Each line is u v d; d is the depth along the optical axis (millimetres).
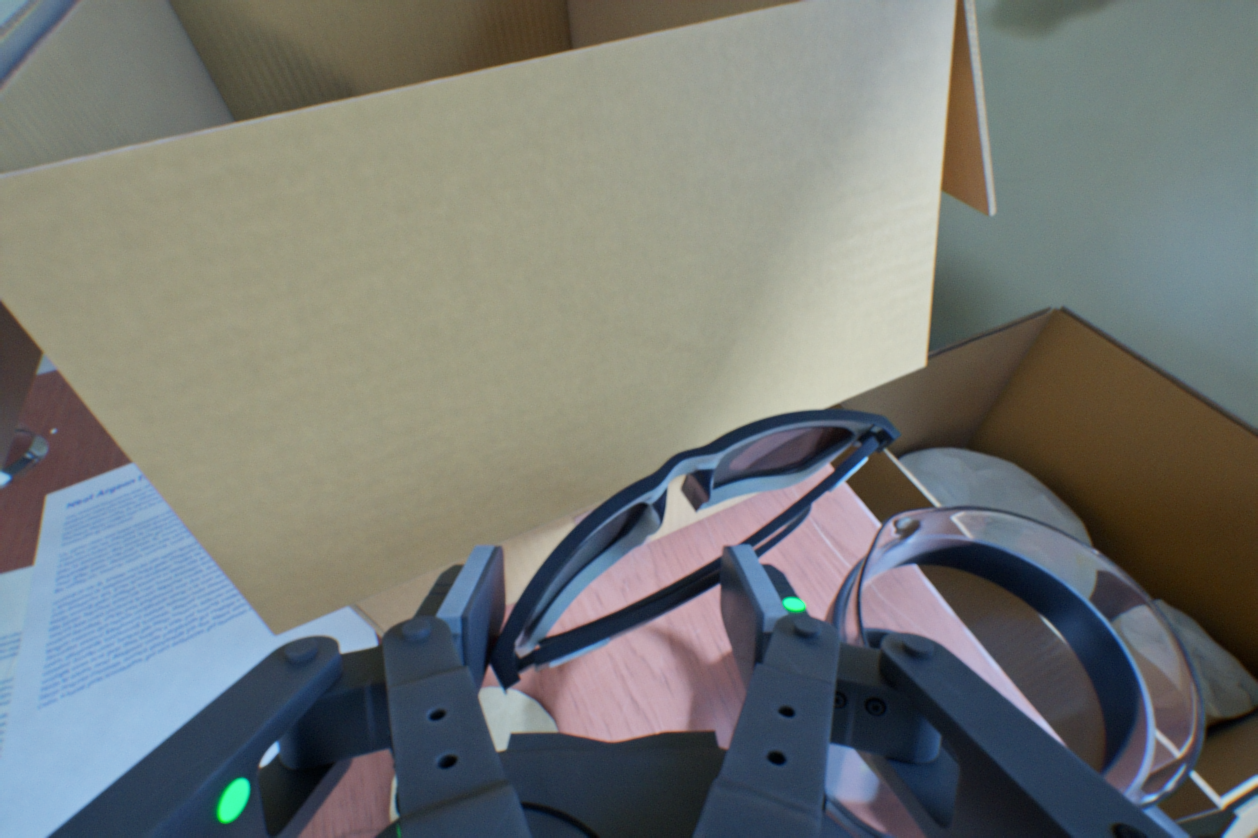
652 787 74
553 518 221
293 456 174
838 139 198
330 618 370
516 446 202
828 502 405
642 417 217
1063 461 803
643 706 325
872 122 200
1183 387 639
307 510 183
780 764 73
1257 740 498
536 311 183
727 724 316
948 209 1006
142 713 338
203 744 79
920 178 218
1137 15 675
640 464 226
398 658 98
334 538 191
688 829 68
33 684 353
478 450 197
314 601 198
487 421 193
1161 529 709
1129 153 729
